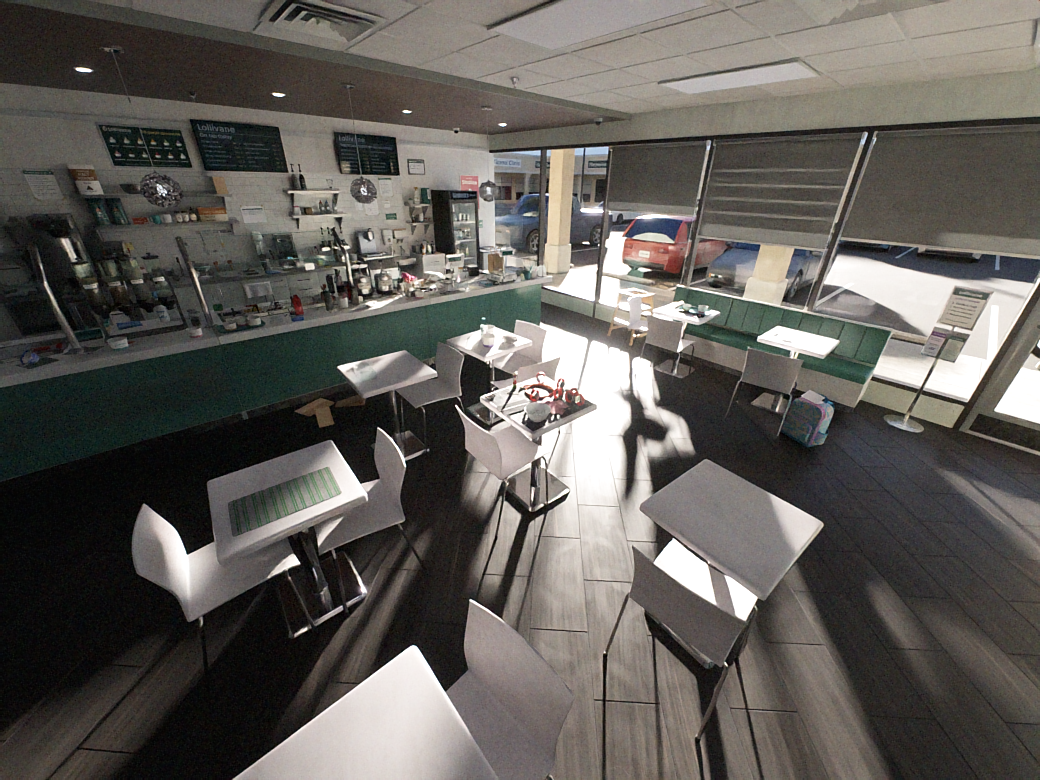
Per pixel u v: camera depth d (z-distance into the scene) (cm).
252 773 95.9
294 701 173.6
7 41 262.8
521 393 274.4
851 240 401.4
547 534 260.5
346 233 642.0
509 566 238.1
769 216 449.4
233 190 528.9
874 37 245.7
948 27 226.6
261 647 193.4
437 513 275.0
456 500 286.6
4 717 164.8
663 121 506.6
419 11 226.3
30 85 392.3
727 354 484.3
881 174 371.8
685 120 486.9
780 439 365.0
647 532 263.7
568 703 111.6
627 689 180.8
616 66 323.0
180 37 253.5
